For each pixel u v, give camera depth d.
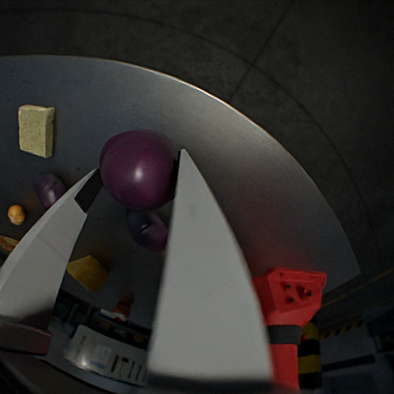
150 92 0.120
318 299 0.206
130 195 0.069
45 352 0.052
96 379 3.764
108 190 0.077
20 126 0.151
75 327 3.987
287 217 0.180
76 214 0.076
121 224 0.293
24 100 0.128
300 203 0.156
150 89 0.117
